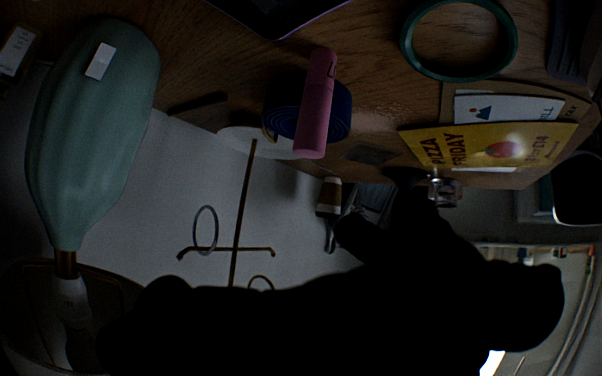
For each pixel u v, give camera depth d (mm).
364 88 163
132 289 175
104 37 75
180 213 319
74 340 63
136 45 99
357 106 194
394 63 126
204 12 97
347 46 120
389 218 1281
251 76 168
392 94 163
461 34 83
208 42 126
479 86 116
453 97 140
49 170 61
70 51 58
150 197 276
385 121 211
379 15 91
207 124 296
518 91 100
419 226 997
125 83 97
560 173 477
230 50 136
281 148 344
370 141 275
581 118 69
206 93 204
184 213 325
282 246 535
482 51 88
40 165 55
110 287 167
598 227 435
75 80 65
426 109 171
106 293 162
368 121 219
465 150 219
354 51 124
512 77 93
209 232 365
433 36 93
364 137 265
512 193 1122
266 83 178
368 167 403
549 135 119
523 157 184
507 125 140
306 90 122
